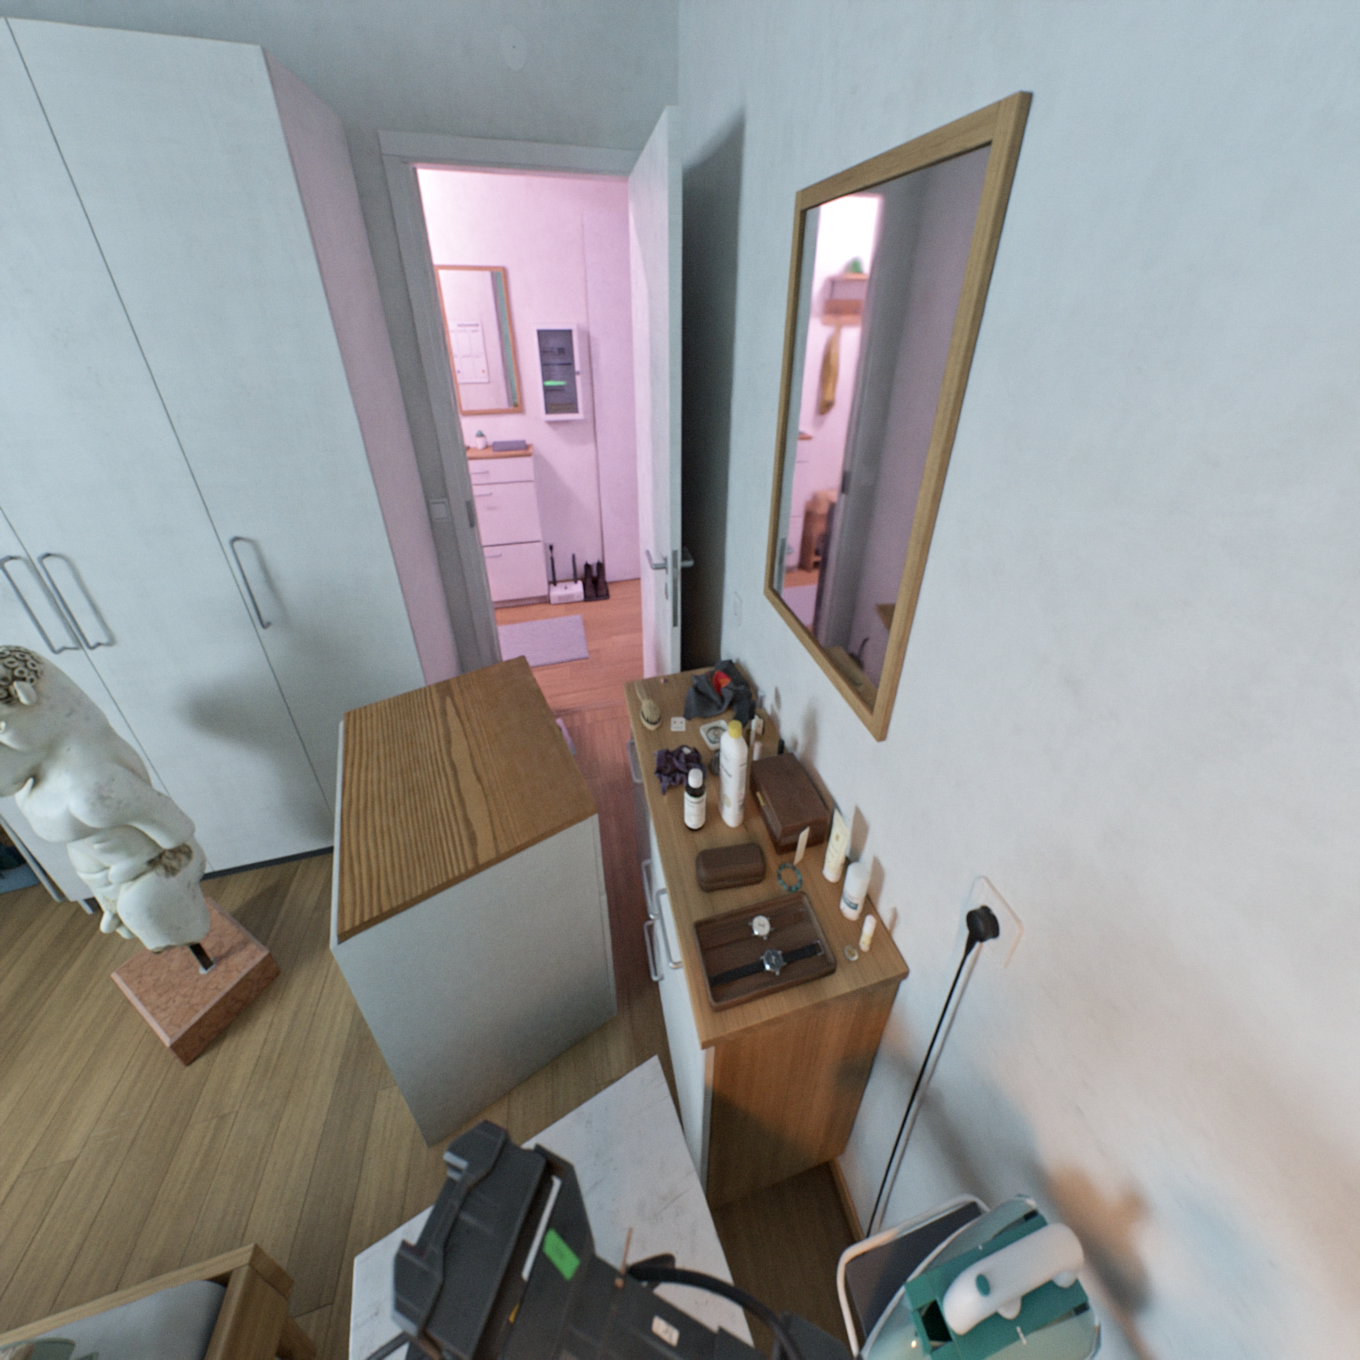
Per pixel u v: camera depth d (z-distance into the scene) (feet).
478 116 5.611
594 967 5.011
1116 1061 1.892
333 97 5.262
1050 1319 1.722
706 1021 2.887
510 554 12.385
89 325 4.171
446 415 6.737
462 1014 4.245
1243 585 1.402
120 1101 4.931
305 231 4.278
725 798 3.901
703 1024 2.874
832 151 3.087
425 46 5.283
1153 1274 1.834
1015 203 1.952
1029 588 2.056
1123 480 1.674
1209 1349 1.676
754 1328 3.858
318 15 5.004
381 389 5.719
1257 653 1.387
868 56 2.687
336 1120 4.826
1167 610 1.587
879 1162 3.745
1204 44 1.372
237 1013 5.509
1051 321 1.859
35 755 4.181
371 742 4.799
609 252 11.006
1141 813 1.721
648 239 5.137
